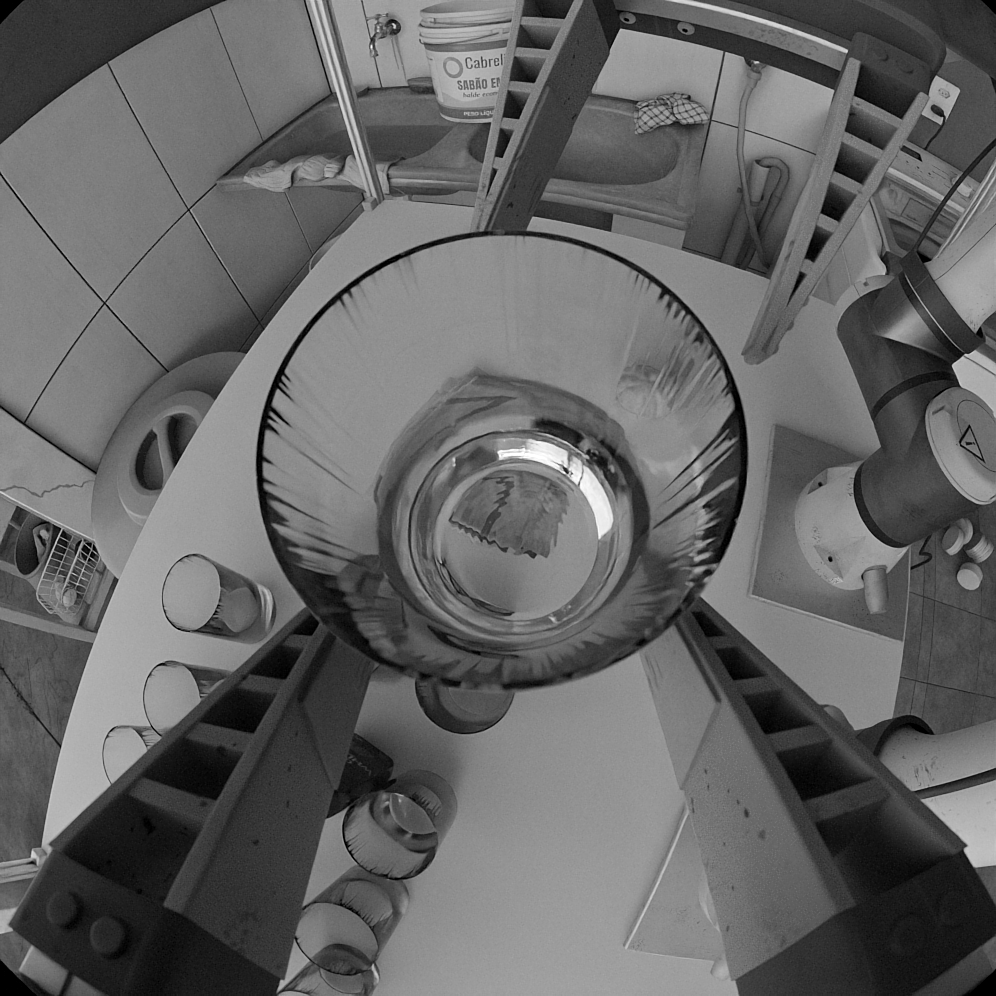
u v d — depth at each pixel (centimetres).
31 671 122.5
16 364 57.1
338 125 110.9
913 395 26.0
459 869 31.8
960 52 6.5
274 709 5.5
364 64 97.4
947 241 35.2
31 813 96.7
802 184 91.3
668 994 24.5
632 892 29.8
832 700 34.8
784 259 7.9
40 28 26.0
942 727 97.9
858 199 6.7
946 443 22.1
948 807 9.5
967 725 95.8
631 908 29.2
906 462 26.4
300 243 129.7
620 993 25.1
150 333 89.6
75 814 31.9
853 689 34.9
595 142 99.3
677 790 33.4
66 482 76.1
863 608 37.0
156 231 79.3
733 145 91.1
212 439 50.8
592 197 71.7
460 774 35.4
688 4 7.4
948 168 58.8
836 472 38.6
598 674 38.2
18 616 81.1
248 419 51.5
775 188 93.7
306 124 102.9
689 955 25.6
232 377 54.6
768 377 49.4
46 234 53.2
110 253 70.1
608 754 35.3
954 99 46.7
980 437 21.4
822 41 6.3
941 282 22.8
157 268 84.2
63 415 72.2
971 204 29.2
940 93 48.3
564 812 33.5
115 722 37.2
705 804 5.8
